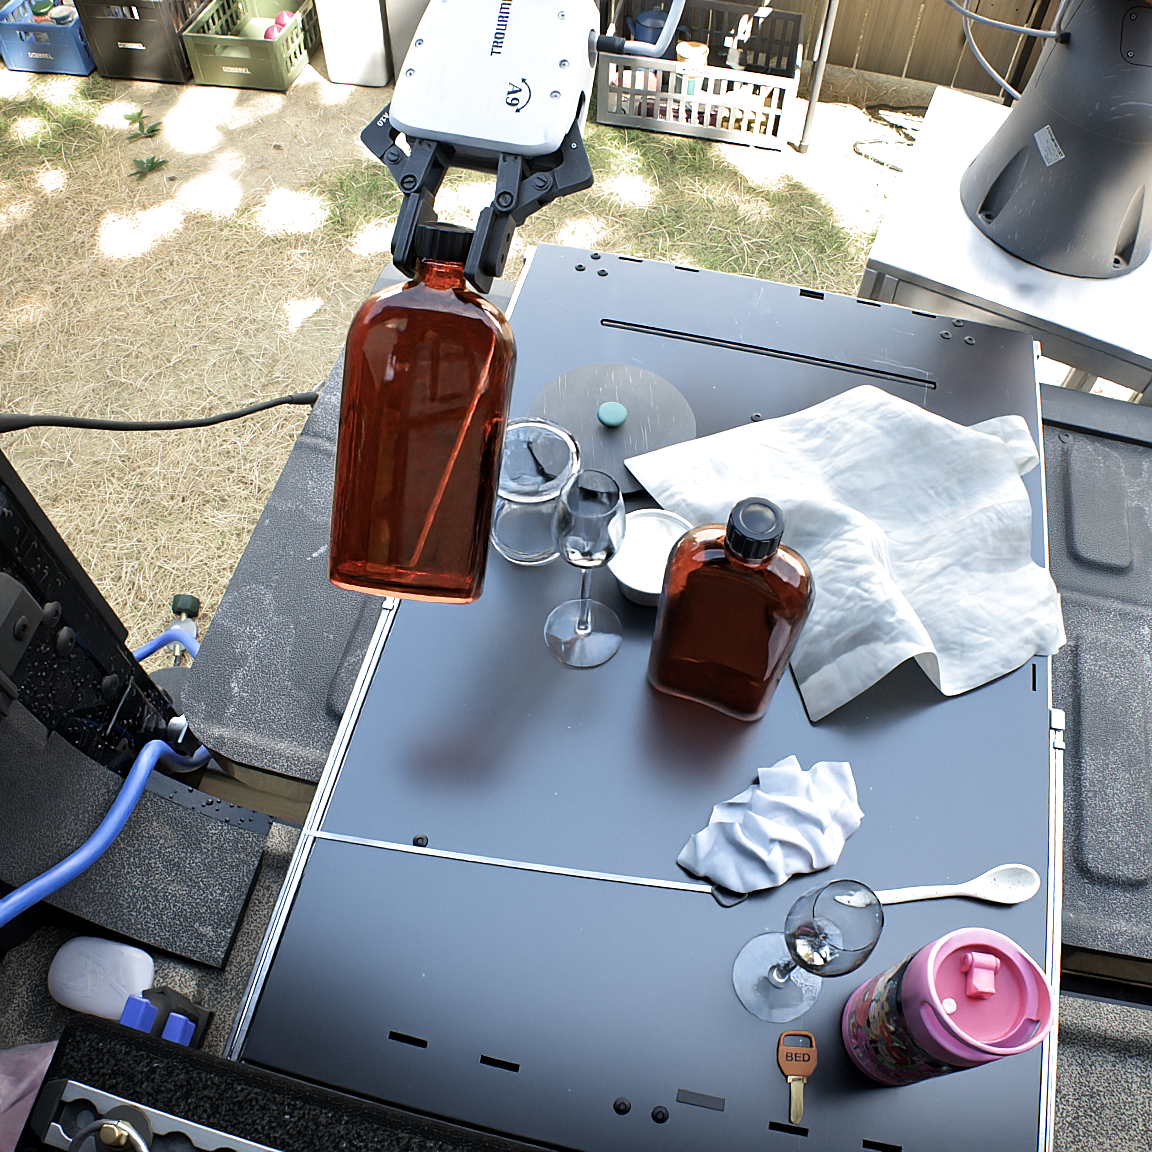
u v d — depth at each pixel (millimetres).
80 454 2050
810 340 930
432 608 774
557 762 708
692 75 2580
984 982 479
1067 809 776
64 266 2366
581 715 727
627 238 2410
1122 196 992
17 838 637
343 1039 605
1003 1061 595
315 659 849
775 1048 603
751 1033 608
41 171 2581
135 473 2022
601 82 2545
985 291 1042
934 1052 480
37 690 652
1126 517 925
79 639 689
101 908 690
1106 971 753
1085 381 1479
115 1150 425
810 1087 590
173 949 704
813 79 2427
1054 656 851
